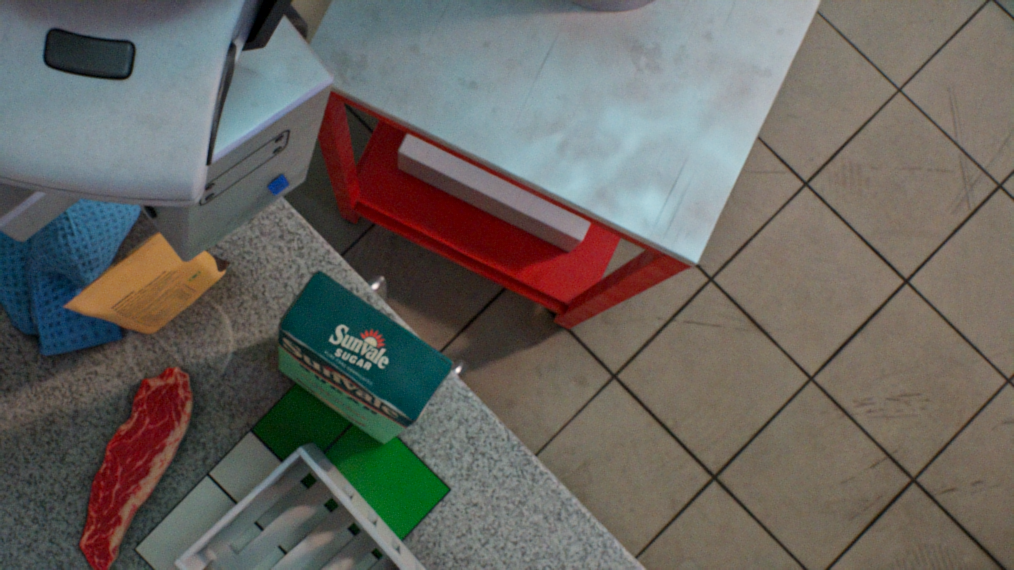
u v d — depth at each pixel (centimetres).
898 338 167.3
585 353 167.3
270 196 41.9
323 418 77.0
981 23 172.2
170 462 76.3
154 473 75.7
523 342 167.6
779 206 169.4
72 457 76.9
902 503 164.7
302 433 76.9
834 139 170.5
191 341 77.7
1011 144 170.2
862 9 172.5
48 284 75.8
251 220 78.6
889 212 169.2
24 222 33.1
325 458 74.8
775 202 169.5
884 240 168.8
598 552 76.0
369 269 168.9
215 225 40.0
